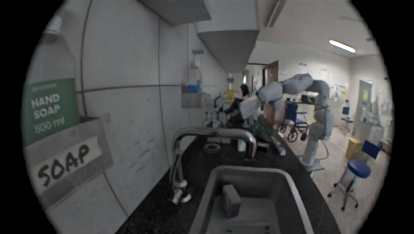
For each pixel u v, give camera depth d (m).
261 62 3.651
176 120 0.415
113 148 0.178
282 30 2.480
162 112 0.329
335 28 1.416
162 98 0.323
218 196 0.513
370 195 0.532
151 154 0.287
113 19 0.132
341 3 0.622
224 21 0.472
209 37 0.578
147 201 0.248
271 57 3.516
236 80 4.026
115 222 0.153
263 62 3.634
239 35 0.534
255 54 3.623
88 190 0.119
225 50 0.816
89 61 0.118
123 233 0.155
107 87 0.159
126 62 0.189
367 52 1.361
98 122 0.090
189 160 0.525
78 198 0.098
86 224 0.094
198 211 0.280
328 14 1.116
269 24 2.268
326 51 2.818
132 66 0.205
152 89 0.277
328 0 0.769
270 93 0.524
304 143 2.410
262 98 0.530
